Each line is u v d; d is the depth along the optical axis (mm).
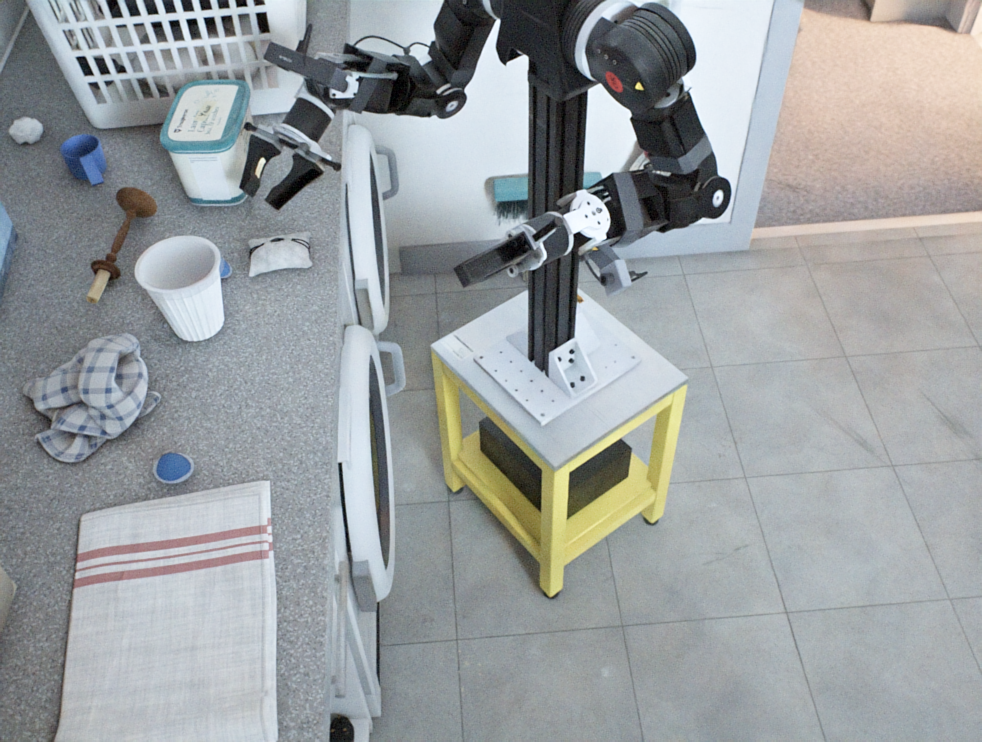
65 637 1017
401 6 2119
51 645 1011
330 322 1302
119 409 1169
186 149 1377
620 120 2376
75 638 1011
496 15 1346
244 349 1275
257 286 1353
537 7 1240
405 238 2607
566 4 1224
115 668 986
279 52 1339
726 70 2293
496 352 1833
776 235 2736
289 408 1207
